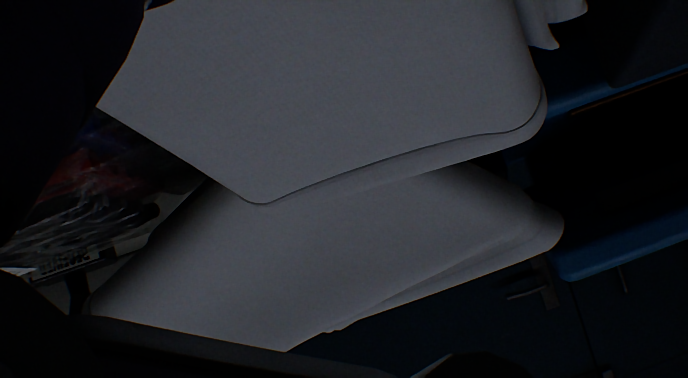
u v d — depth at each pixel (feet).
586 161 1.788
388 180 0.847
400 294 1.363
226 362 0.180
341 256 1.211
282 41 0.606
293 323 1.365
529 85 0.742
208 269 1.262
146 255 1.307
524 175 8.114
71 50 0.204
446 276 1.283
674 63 1.324
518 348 7.928
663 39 1.125
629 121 1.784
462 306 8.067
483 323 8.013
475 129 0.786
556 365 7.845
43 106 0.192
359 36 0.605
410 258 1.180
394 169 0.836
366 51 0.629
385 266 1.203
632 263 7.835
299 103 0.695
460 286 8.093
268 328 1.400
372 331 8.183
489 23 0.604
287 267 1.260
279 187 0.823
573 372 7.809
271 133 0.720
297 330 1.379
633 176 1.575
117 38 0.229
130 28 0.238
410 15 0.568
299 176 0.813
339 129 0.755
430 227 1.128
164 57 0.574
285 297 1.322
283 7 0.563
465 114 0.747
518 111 0.763
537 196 1.683
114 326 0.171
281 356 0.194
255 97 0.663
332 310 1.310
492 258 1.212
